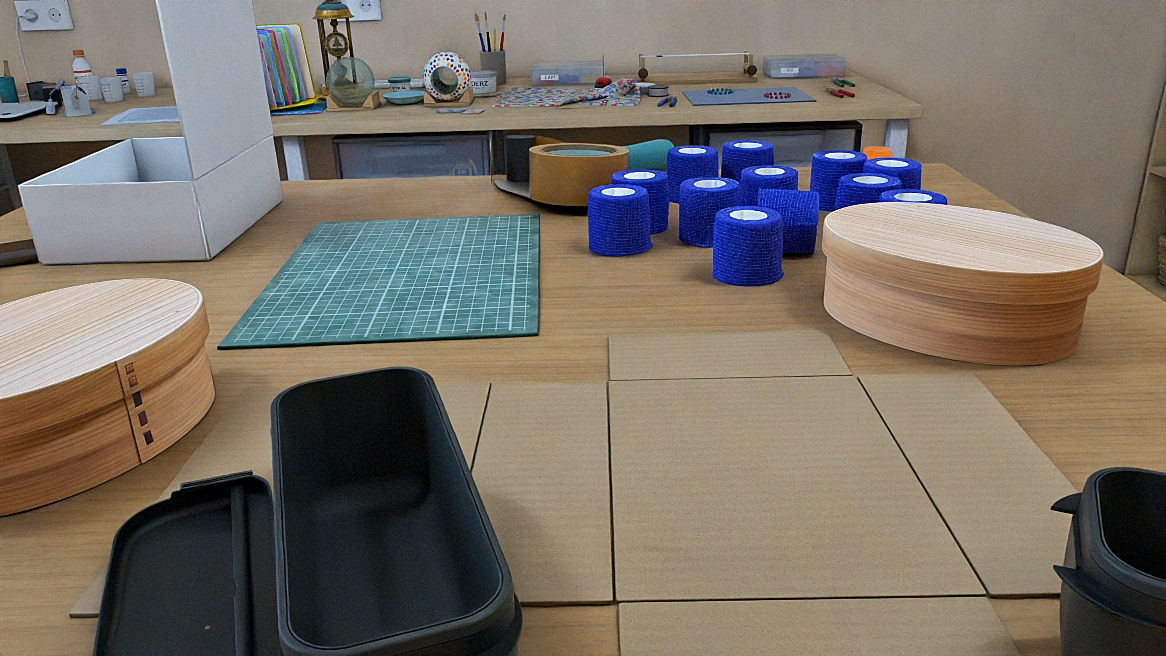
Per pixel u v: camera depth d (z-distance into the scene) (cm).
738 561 38.7
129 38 274.6
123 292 54.5
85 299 53.5
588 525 41.4
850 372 55.1
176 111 232.8
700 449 47.3
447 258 77.6
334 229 86.7
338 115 220.8
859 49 273.6
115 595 37.3
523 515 42.3
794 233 74.0
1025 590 36.5
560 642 34.9
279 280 73.6
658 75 269.9
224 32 83.6
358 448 41.7
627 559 39.1
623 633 34.9
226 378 57.5
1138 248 291.0
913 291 57.0
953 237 59.7
